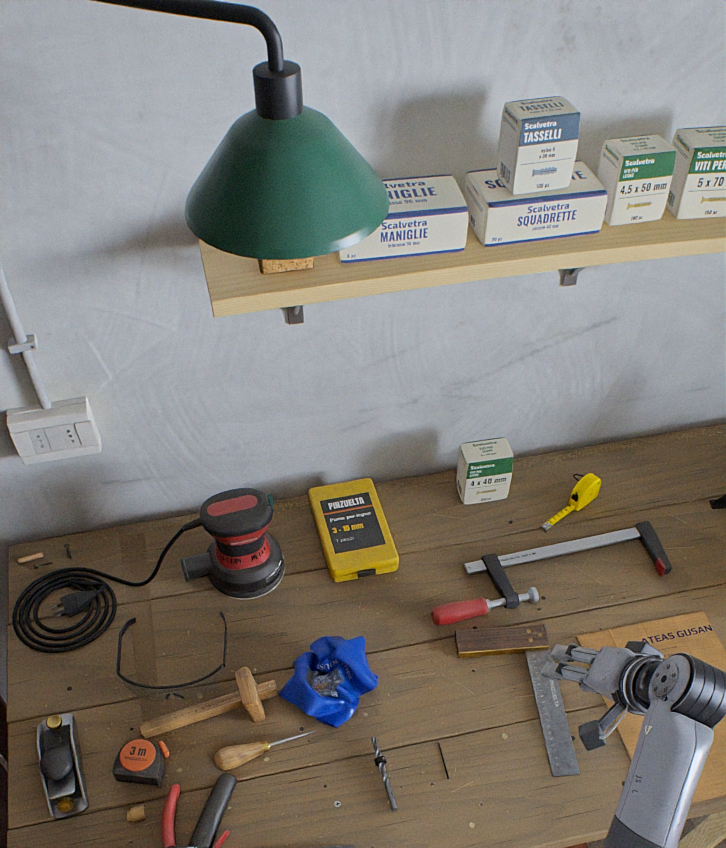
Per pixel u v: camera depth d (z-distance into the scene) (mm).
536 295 1304
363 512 1422
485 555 1388
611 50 1021
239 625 1332
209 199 761
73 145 975
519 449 1565
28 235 1052
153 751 1171
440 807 1163
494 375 1408
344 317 1260
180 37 913
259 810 1161
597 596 1362
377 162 1082
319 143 734
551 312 1336
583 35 1000
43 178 998
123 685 1272
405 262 1053
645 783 860
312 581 1381
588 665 1290
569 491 1489
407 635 1321
